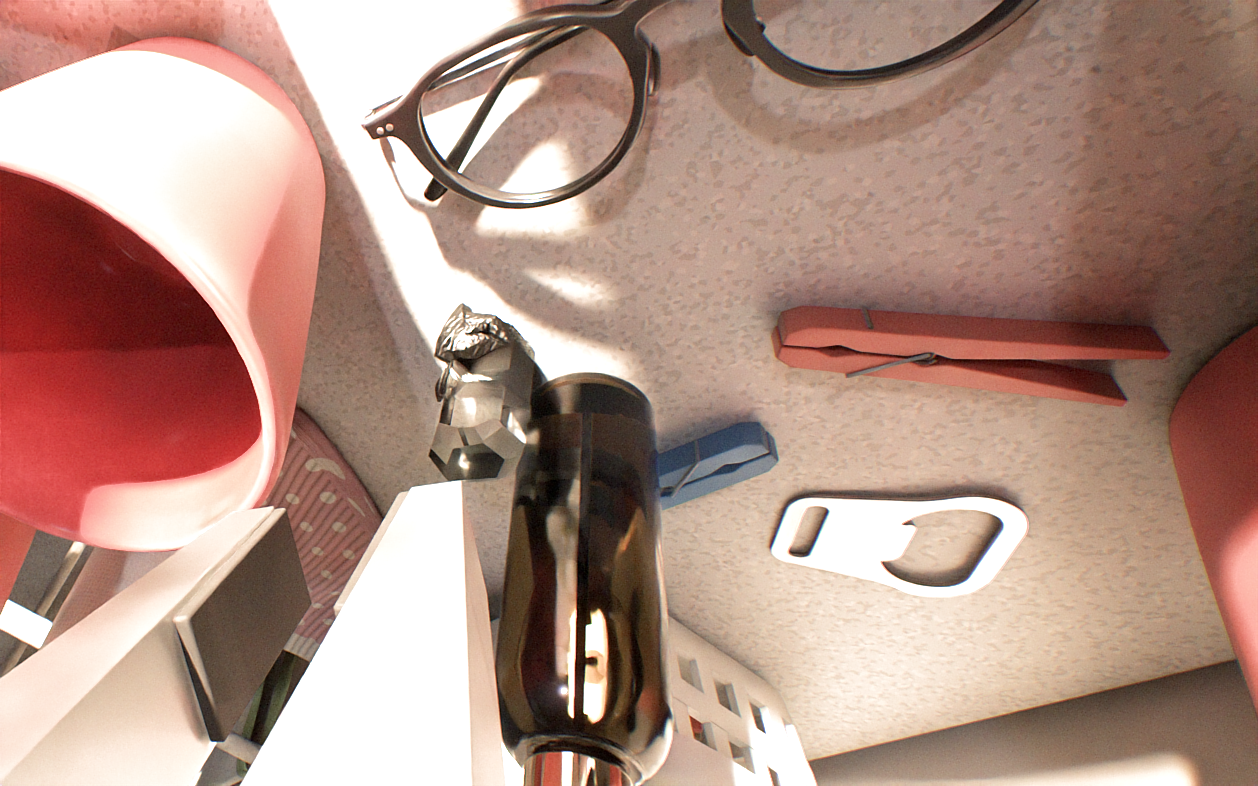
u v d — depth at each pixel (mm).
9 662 1055
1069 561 231
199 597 87
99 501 203
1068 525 223
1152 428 197
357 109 201
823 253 191
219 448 196
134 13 201
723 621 294
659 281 209
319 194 201
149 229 125
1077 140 161
